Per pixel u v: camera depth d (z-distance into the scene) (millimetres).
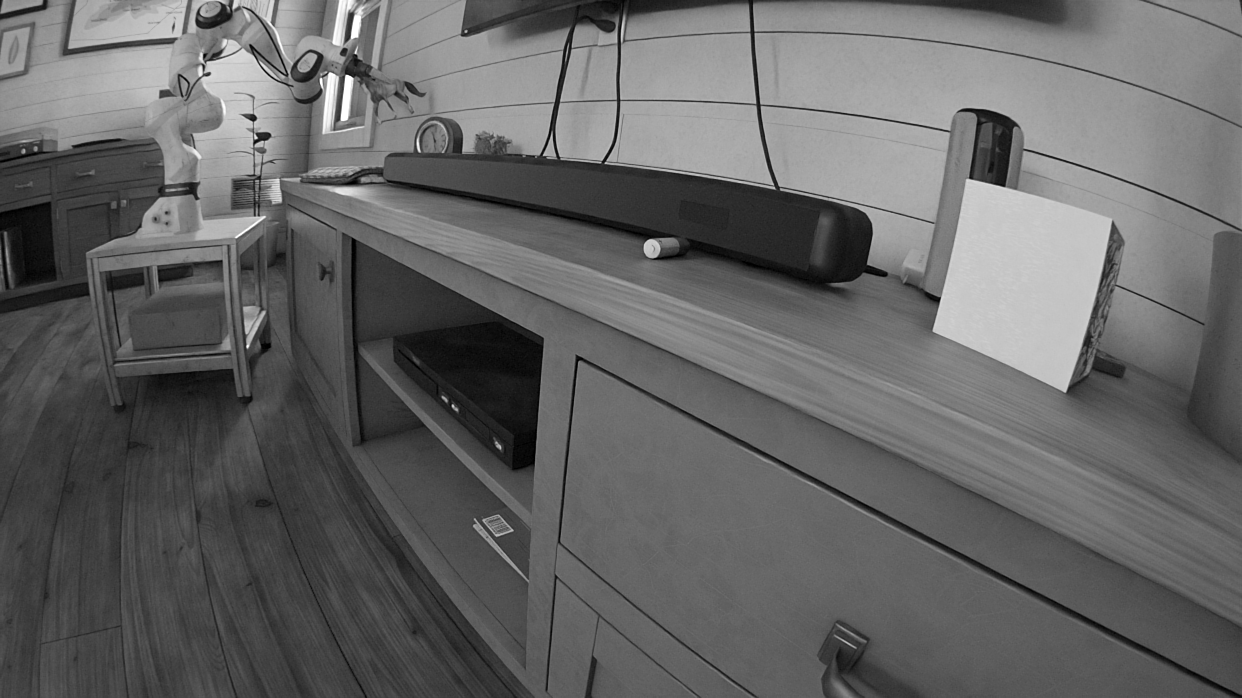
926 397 183
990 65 447
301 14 2372
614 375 348
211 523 756
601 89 923
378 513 908
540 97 1057
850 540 236
